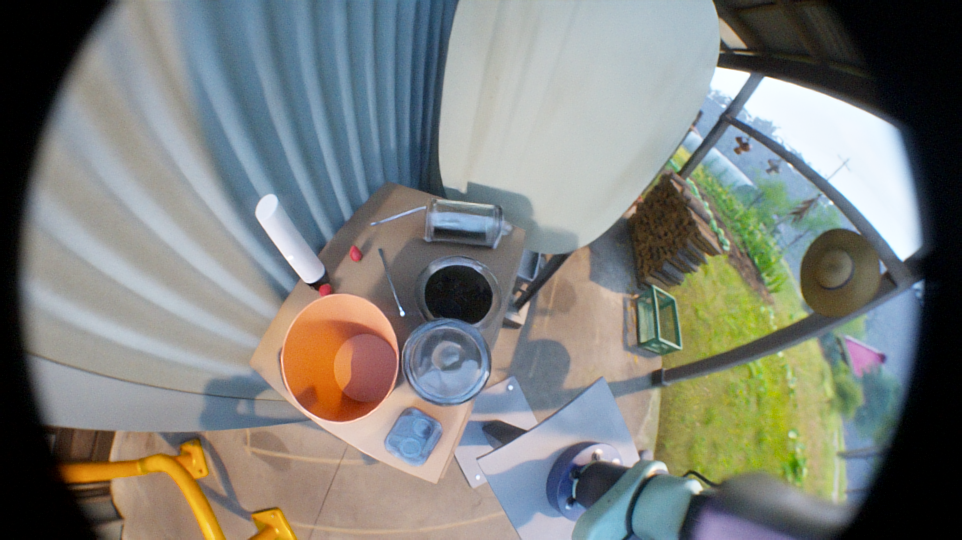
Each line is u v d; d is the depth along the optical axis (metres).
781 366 1.478
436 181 0.868
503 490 0.271
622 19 0.130
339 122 0.273
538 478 0.287
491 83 0.308
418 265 0.371
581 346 1.193
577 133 0.328
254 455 0.538
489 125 0.385
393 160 0.483
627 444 0.327
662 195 1.422
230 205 0.151
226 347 0.192
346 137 0.305
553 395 1.023
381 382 0.263
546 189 0.463
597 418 0.359
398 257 0.372
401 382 0.272
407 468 0.211
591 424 0.351
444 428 0.250
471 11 0.197
